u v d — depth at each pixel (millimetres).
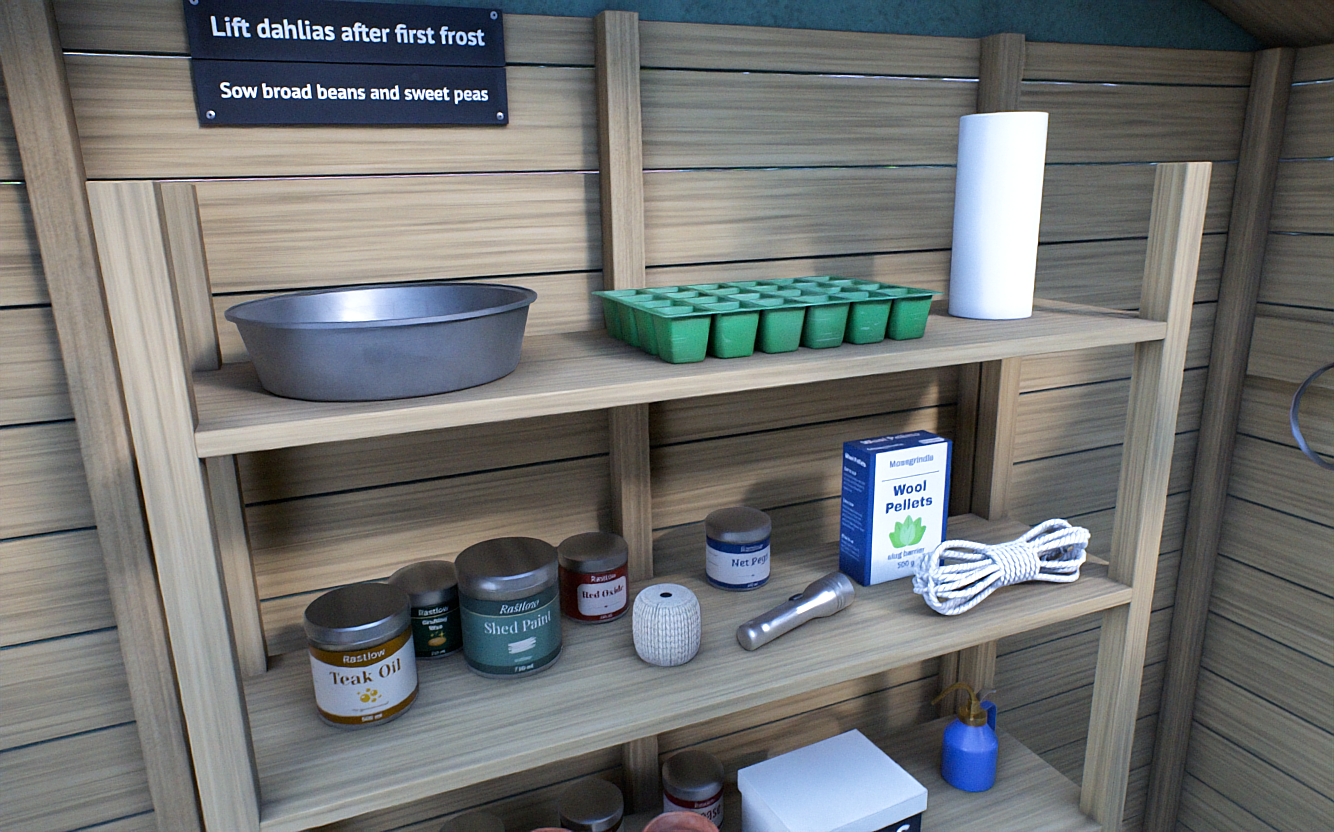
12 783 955
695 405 1182
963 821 1206
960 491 1377
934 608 1028
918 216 1254
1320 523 1478
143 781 1009
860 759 1187
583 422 1123
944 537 1154
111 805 1002
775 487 1264
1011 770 1307
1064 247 1376
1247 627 1617
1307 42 1410
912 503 1118
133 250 592
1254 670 1608
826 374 840
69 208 819
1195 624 1669
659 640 929
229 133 894
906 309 921
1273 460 1530
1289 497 1512
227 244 917
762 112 1122
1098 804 1191
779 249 1177
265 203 922
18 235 845
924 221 1260
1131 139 1379
